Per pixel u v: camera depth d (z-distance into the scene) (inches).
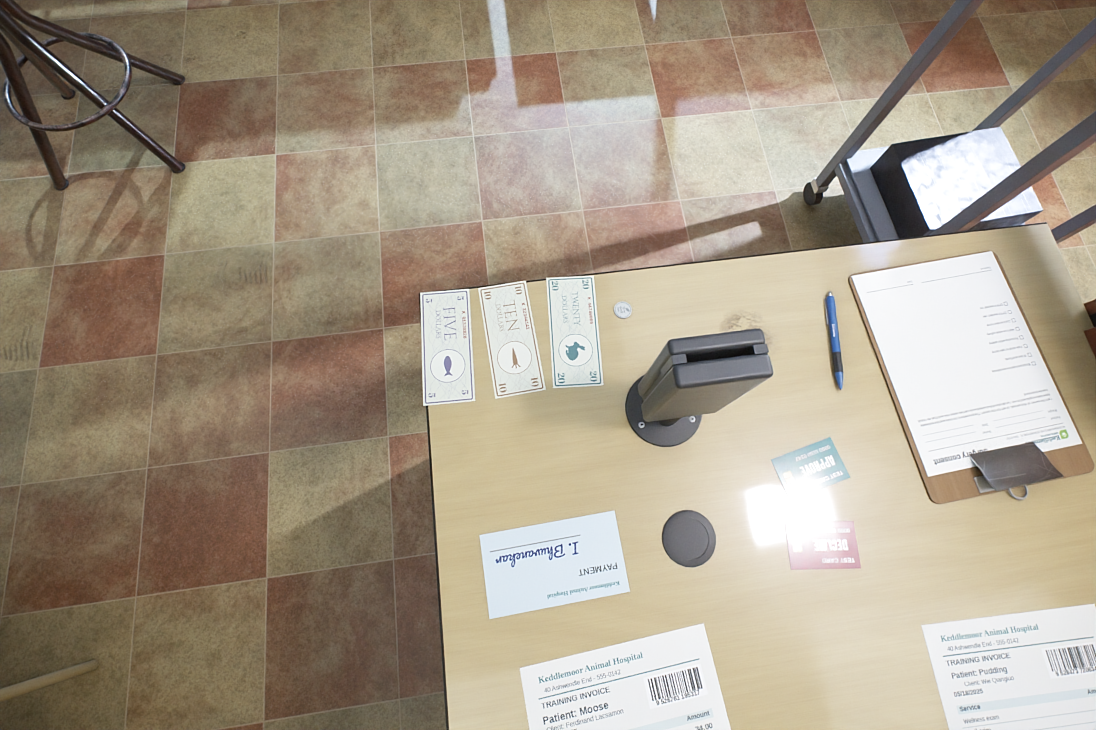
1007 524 26.40
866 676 24.24
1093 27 46.62
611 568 25.19
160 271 60.92
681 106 69.92
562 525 25.69
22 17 52.21
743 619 24.77
